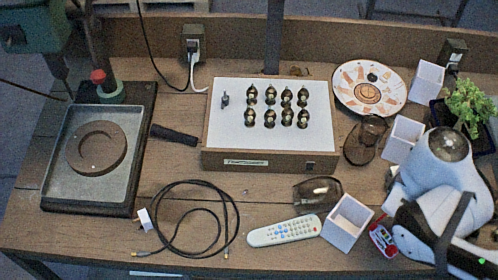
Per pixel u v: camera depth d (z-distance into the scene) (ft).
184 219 3.342
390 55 4.232
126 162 3.520
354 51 4.221
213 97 3.690
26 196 3.432
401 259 3.134
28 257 3.289
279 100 3.673
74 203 3.266
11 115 7.560
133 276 5.285
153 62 4.110
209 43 4.227
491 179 3.546
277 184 3.534
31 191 3.462
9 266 5.829
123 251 3.172
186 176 3.575
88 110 3.828
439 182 2.116
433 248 1.838
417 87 3.927
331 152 3.349
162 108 4.007
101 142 3.598
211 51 4.316
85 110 3.829
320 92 3.732
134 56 4.402
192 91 4.132
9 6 2.029
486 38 3.924
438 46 4.076
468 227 1.966
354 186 3.521
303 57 4.331
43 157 3.671
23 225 3.271
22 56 8.526
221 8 9.360
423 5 9.615
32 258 3.300
